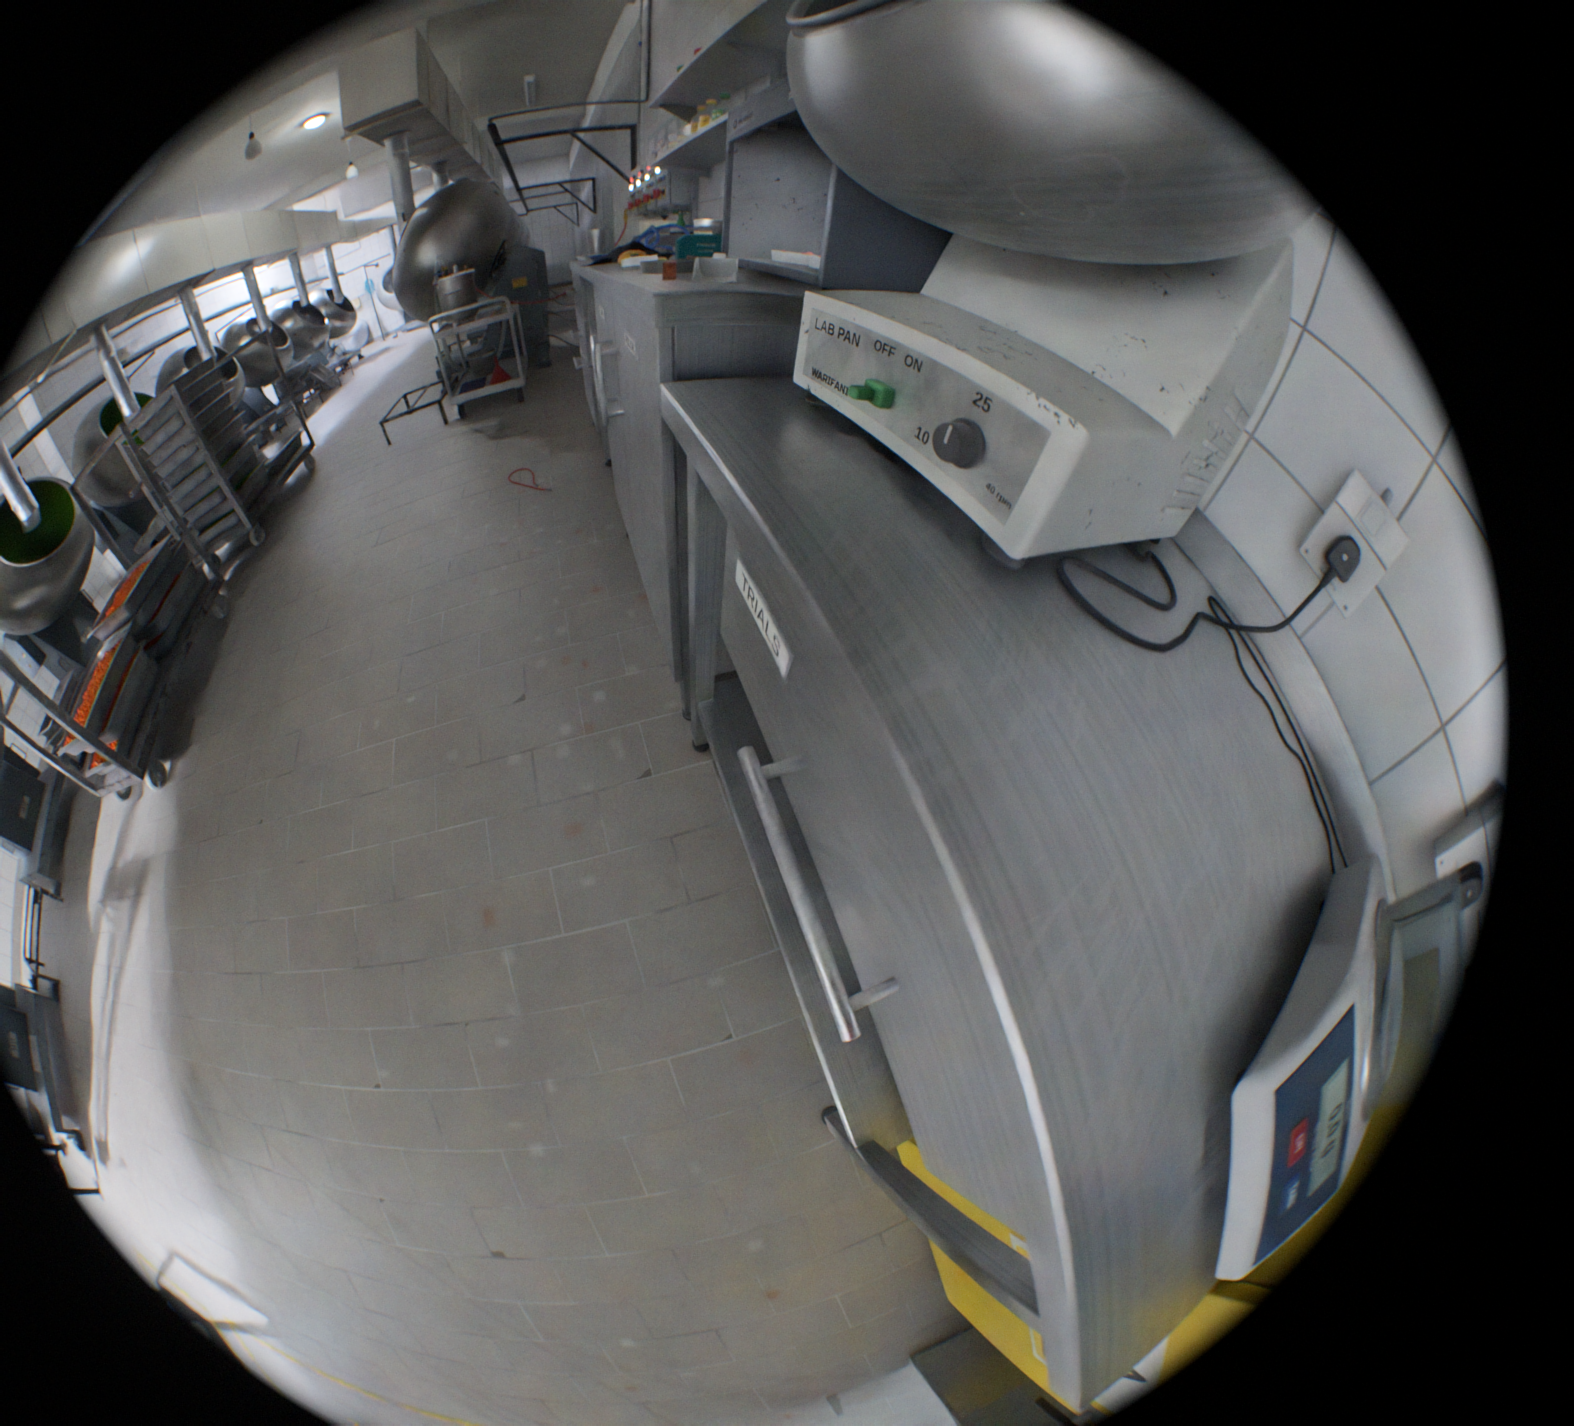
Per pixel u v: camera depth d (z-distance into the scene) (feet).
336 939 2.492
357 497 5.702
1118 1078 0.323
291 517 5.660
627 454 2.660
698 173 2.928
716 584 2.016
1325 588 0.436
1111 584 0.848
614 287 1.559
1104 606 0.794
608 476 5.528
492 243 5.499
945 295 0.871
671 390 1.221
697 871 3.021
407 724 3.504
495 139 3.161
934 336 0.657
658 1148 2.024
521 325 7.217
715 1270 1.480
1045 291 0.608
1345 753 0.445
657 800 3.275
